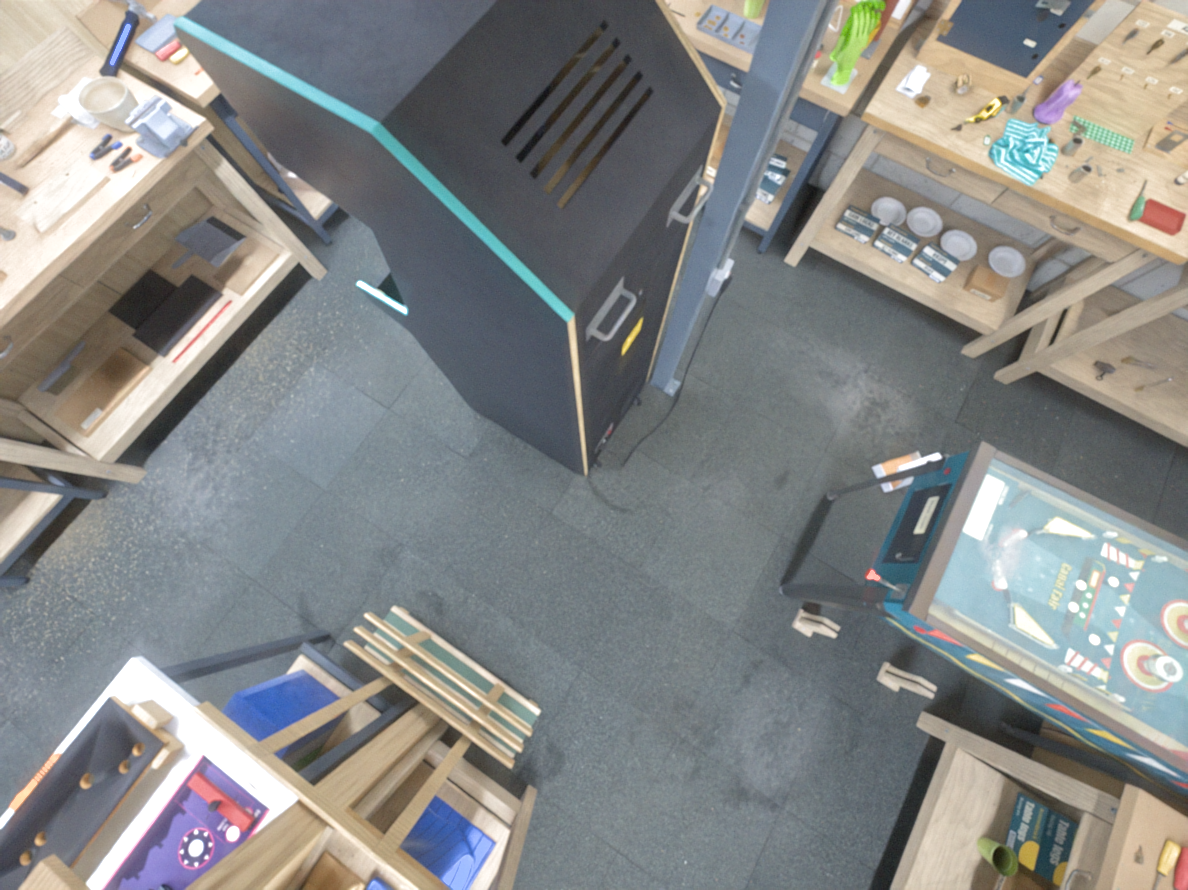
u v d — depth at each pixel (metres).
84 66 1.760
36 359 2.117
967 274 2.311
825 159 2.556
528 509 2.231
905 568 1.363
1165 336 2.227
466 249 0.758
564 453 1.931
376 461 2.290
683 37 0.843
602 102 0.774
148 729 1.144
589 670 2.050
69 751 1.130
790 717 2.005
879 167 2.435
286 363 2.423
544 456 2.299
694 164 0.943
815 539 2.199
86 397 2.107
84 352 2.187
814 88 1.744
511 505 2.236
